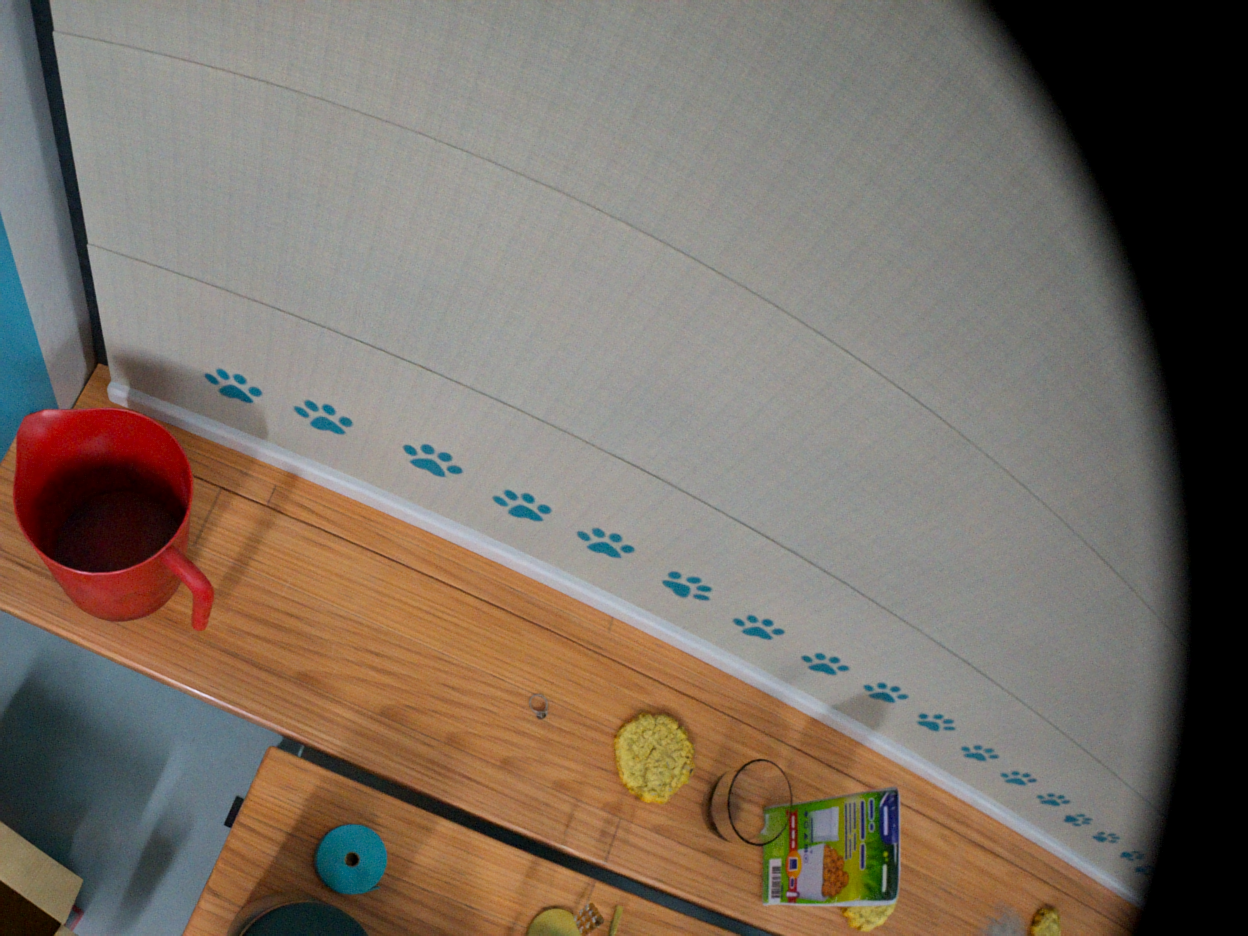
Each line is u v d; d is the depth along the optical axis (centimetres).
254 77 45.0
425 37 37.3
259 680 84.7
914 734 74.4
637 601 82.2
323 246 57.0
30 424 72.8
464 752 82.5
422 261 54.0
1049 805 68.0
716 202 37.4
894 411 41.6
